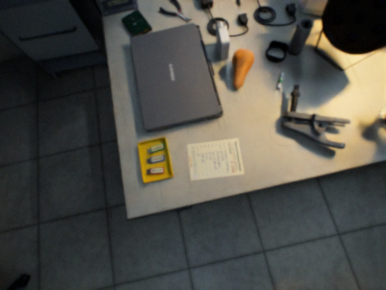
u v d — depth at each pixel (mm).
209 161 699
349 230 1297
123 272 1312
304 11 826
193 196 673
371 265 1240
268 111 735
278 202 1366
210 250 1315
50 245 1382
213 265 1291
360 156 674
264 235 1319
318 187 1376
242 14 829
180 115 717
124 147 732
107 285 1298
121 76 810
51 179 1502
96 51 1636
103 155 1527
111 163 1507
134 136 740
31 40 1363
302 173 671
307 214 1336
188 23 859
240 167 688
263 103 744
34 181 1506
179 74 761
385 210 1315
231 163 693
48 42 1394
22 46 1392
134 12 873
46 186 1491
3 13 1186
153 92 747
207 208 1383
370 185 1359
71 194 1464
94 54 1629
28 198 1476
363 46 640
